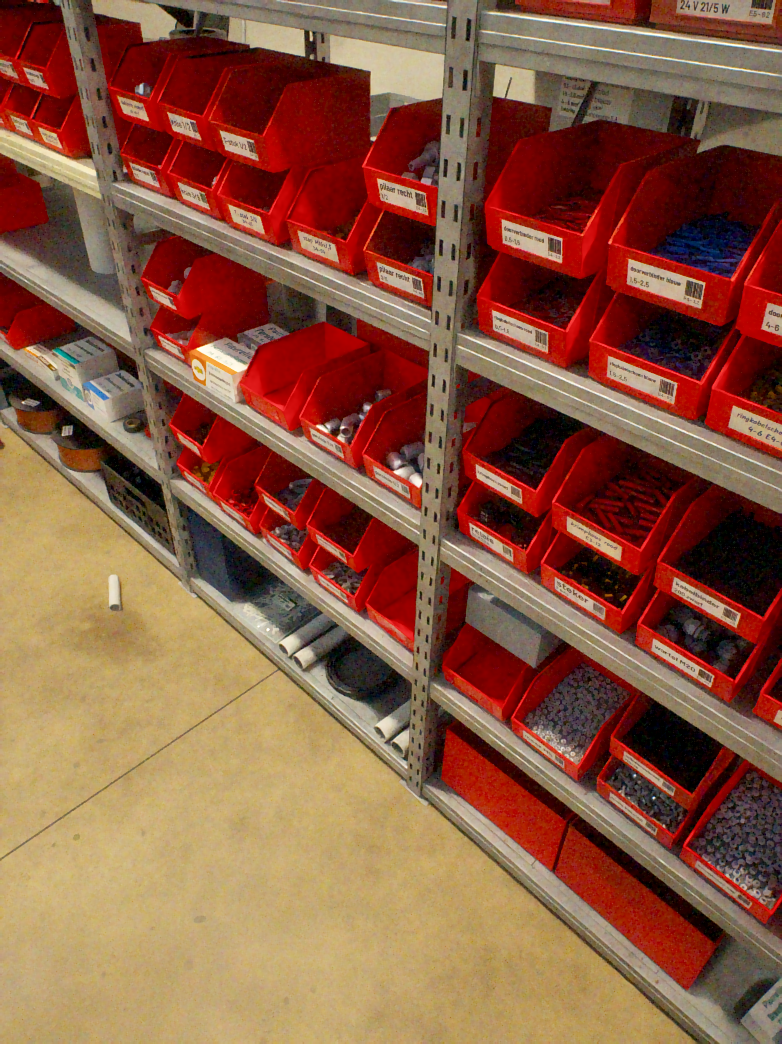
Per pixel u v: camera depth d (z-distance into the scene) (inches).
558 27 31.53
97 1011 58.53
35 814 70.79
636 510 46.38
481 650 64.18
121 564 96.98
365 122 53.25
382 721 74.12
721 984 58.21
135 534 98.54
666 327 40.51
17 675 83.14
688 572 41.64
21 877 66.29
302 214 51.06
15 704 80.21
